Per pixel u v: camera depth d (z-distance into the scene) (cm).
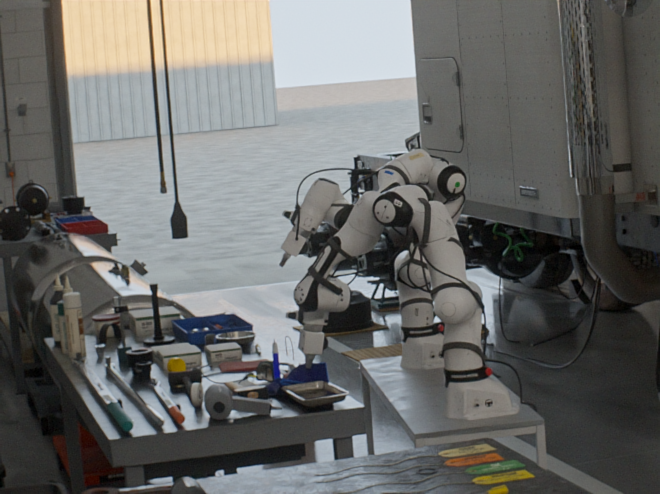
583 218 661.0
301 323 501.1
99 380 527.7
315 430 472.4
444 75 810.0
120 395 514.2
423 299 551.2
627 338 996.9
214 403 468.5
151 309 645.3
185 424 467.0
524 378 903.5
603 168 654.4
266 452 513.5
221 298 1291.6
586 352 963.6
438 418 472.7
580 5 650.5
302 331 503.1
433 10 818.2
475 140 777.7
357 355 1003.2
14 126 1266.6
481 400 470.9
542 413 814.5
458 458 346.4
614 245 661.4
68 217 1068.8
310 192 526.2
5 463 775.9
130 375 547.3
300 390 498.3
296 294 489.2
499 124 746.1
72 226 983.0
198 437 461.3
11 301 918.4
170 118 313.9
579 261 1128.7
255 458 512.4
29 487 325.7
